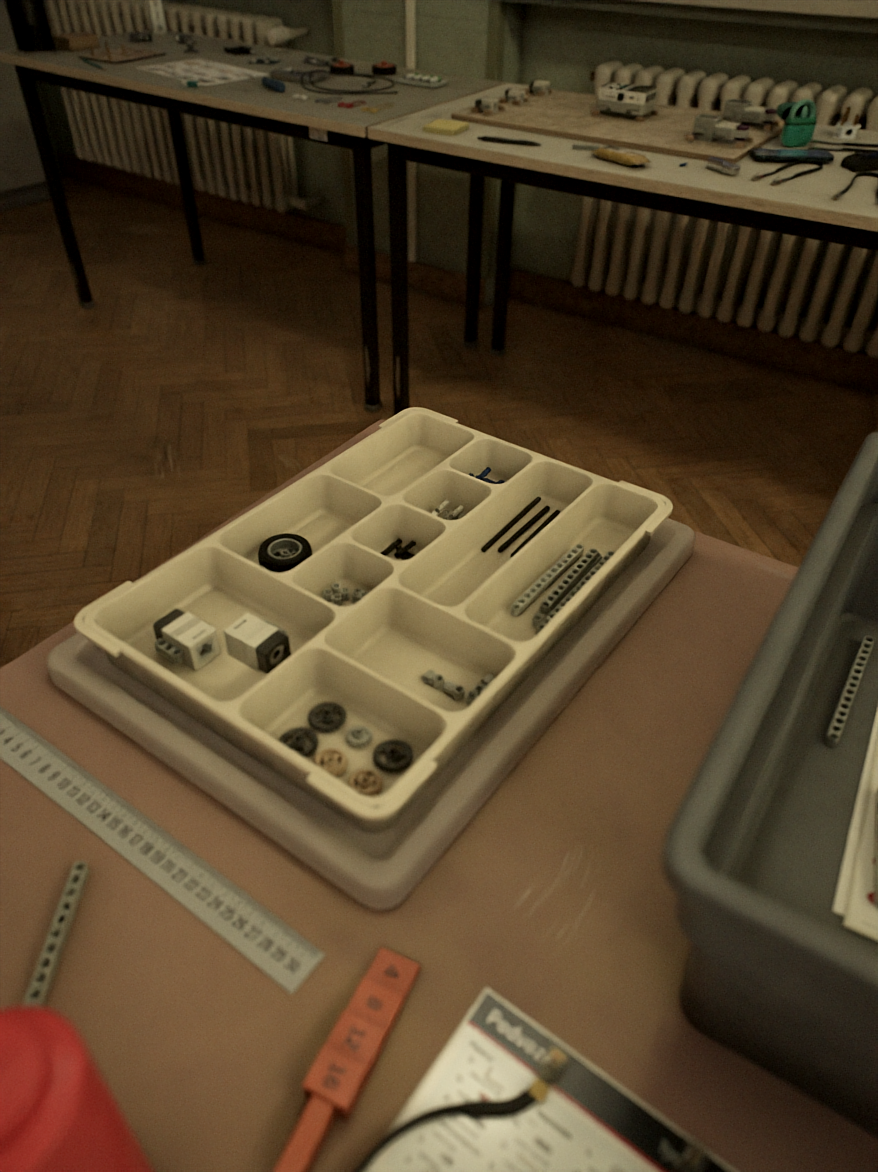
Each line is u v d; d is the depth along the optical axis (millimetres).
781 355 2626
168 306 2956
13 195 3693
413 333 2820
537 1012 451
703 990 419
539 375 2599
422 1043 438
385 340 2776
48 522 1993
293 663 575
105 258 3288
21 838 527
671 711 611
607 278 2721
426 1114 407
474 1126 410
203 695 548
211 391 2494
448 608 615
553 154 1760
